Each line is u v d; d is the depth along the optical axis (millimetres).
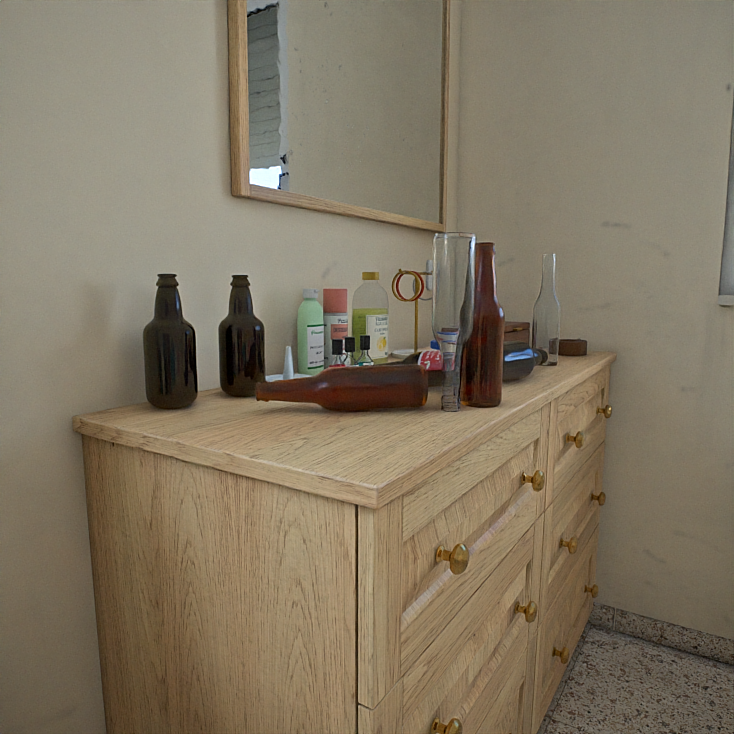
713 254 1366
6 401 677
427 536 623
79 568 773
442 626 667
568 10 1476
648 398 1484
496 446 775
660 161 1404
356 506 522
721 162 1334
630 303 1481
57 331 723
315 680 574
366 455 579
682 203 1389
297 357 1066
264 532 589
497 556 819
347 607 539
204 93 887
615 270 1492
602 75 1451
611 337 1517
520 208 1608
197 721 695
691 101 1352
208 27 882
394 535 547
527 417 887
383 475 518
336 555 539
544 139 1550
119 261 789
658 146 1402
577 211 1526
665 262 1425
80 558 773
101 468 742
